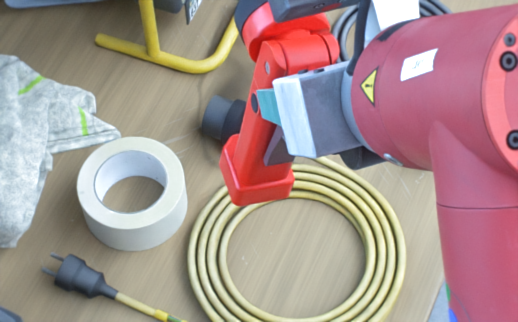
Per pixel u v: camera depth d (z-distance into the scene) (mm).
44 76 1309
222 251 1164
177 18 1355
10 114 1217
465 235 475
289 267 1167
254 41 740
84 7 1367
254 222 1197
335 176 1208
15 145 1195
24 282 1161
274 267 1167
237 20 753
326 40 733
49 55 1327
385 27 576
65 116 1255
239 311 1121
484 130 444
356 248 1178
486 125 441
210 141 1255
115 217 1145
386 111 527
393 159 558
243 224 1196
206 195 1216
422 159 523
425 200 1209
